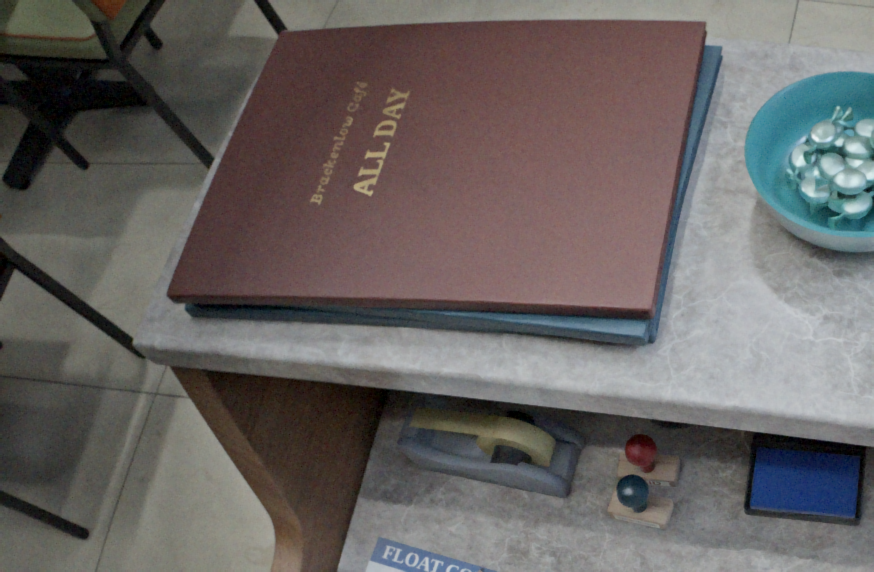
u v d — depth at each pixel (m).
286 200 0.509
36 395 1.701
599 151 0.517
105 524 1.605
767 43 0.588
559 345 0.512
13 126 1.963
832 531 0.791
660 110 0.527
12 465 1.647
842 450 0.800
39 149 1.889
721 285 0.524
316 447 0.721
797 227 0.492
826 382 0.504
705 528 0.792
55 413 1.686
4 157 1.929
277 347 0.513
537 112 0.528
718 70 0.562
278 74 0.545
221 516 1.612
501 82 0.536
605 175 0.511
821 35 1.996
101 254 1.819
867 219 0.526
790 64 0.582
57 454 1.655
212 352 0.514
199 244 0.500
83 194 1.880
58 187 1.890
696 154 0.541
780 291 0.523
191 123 1.942
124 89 1.926
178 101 1.969
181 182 1.881
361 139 0.523
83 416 1.683
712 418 0.514
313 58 0.549
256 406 0.628
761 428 0.518
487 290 0.486
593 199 0.505
